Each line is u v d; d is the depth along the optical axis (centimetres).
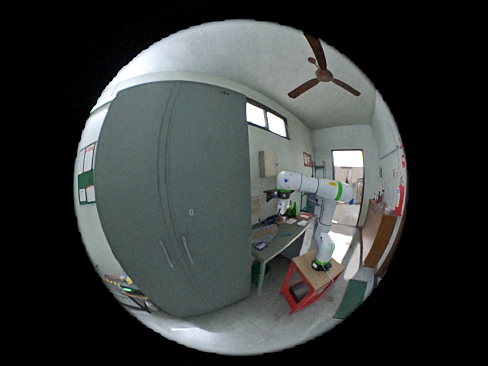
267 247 79.6
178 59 32.1
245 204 59.0
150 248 30.4
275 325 28.7
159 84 22.9
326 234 57.1
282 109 154.7
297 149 183.6
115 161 19.8
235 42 25.2
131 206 26.4
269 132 134.4
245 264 63.4
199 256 44.8
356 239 107.9
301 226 107.2
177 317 25.5
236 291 61.5
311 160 230.6
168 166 35.7
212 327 27.9
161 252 33.5
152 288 24.7
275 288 84.3
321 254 48.0
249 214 61.2
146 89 19.4
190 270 41.4
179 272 37.6
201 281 44.7
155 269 29.8
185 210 41.1
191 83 33.2
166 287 30.9
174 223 38.3
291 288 64.0
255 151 121.6
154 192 33.0
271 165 126.3
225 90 45.1
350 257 78.0
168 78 48.9
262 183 131.2
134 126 22.9
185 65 46.5
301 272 51.9
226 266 54.5
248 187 59.3
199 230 45.0
